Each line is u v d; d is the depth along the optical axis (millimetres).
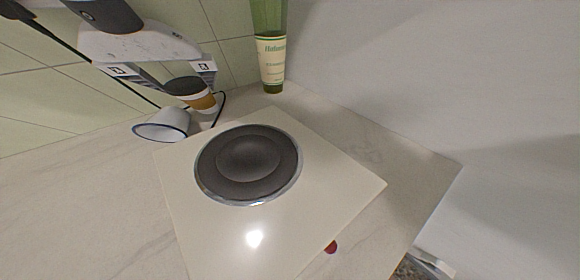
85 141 262
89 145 255
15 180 209
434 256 505
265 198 133
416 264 687
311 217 126
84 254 151
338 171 157
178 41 149
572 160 141
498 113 156
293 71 385
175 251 152
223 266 105
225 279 100
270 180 140
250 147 171
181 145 185
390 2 160
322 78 321
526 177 175
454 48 148
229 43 280
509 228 234
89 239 160
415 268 688
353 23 202
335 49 249
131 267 144
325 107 329
